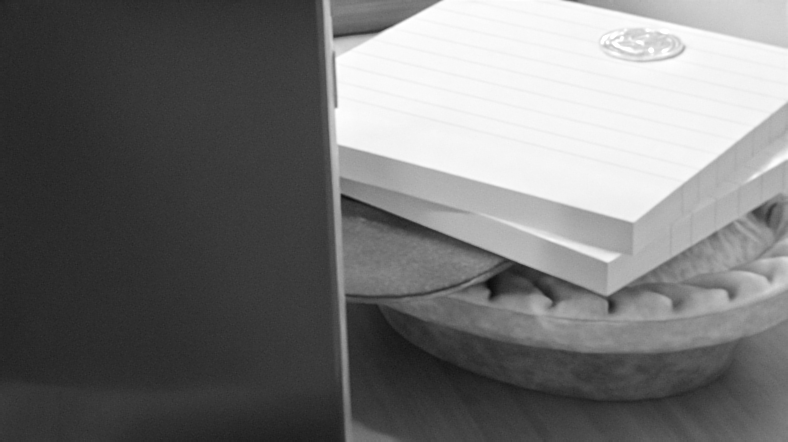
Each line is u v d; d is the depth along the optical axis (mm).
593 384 427
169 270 368
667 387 428
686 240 401
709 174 405
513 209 396
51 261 366
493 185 397
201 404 379
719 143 412
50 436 380
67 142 357
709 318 401
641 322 399
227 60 353
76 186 361
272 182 363
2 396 376
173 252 367
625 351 404
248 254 368
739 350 451
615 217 382
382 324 471
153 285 369
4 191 360
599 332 401
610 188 394
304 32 352
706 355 425
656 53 457
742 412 424
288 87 356
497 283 411
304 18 351
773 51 460
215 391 378
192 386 377
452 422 425
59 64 352
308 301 372
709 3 638
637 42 464
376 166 413
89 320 371
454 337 439
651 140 414
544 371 429
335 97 360
